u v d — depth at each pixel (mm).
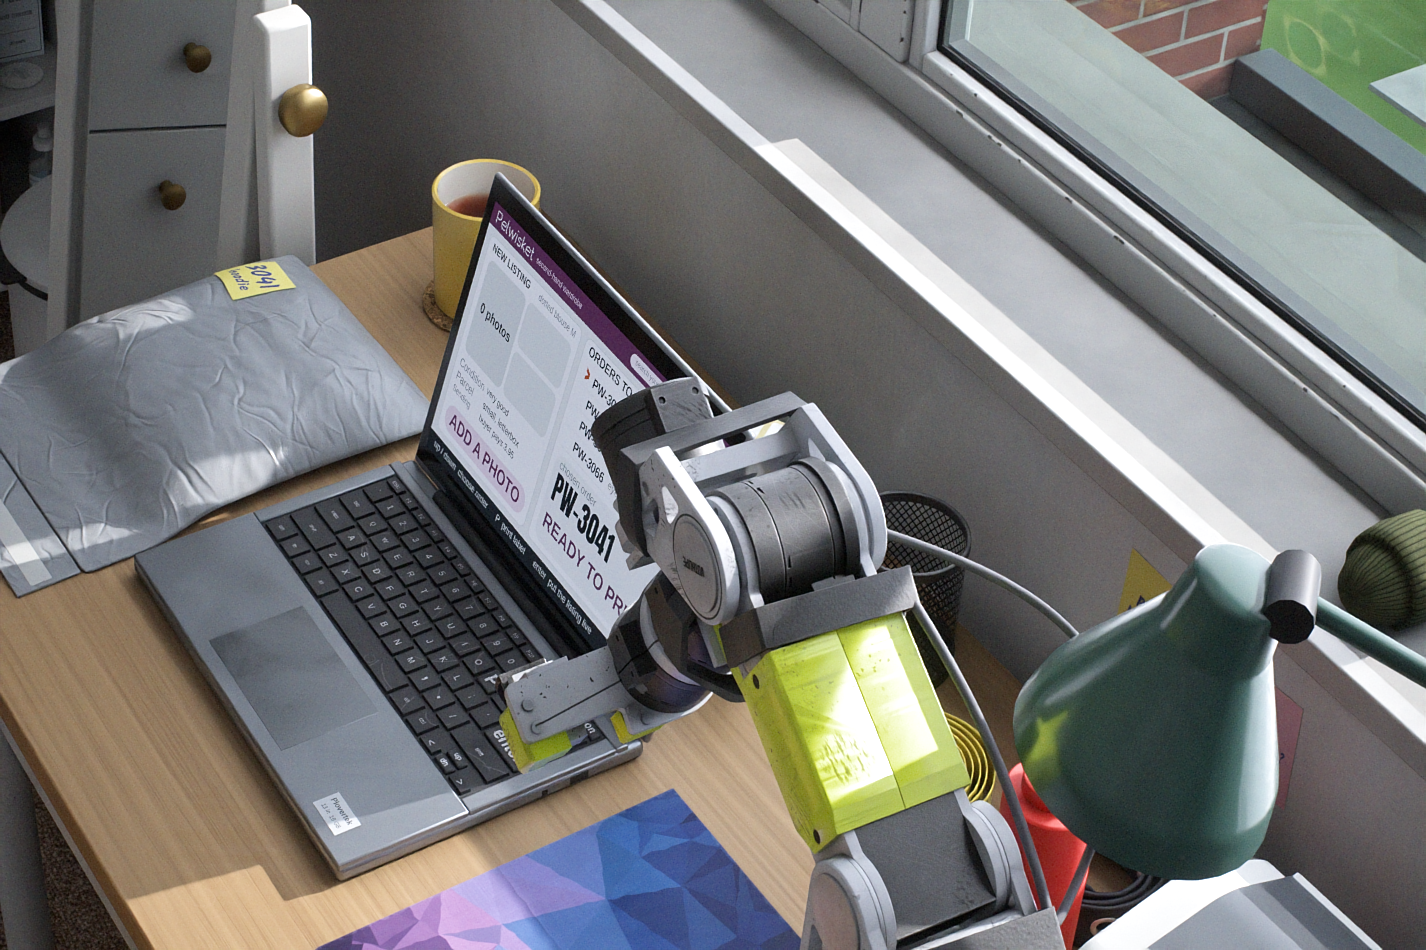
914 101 1893
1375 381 1601
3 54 3036
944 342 1721
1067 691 1102
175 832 1571
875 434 1876
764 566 1085
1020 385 1663
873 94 1924
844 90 1925
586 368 1671
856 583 1094
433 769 1605
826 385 1914
